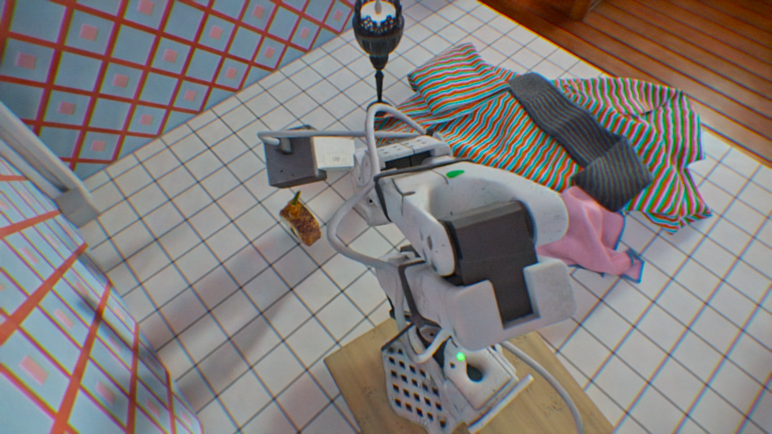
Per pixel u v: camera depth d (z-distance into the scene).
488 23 0.649
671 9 2.044
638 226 0.466
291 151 0.336
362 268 0.442
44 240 0.336
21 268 0.258
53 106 0.427
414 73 0.539
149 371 0.340
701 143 0.508
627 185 0.459
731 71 1.819
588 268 0.425
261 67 0.573
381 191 0.240
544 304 0.170
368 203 0.364
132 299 0.426
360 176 0.299
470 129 0.536
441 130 0.534
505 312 0.173
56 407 0.186
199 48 0.495
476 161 0.499
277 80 0.587
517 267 0.173
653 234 0.461
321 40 0.616
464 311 0.164
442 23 0.649
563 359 0.394
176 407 0.336
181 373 0.389
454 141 0.508
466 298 0.164
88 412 0.208
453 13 0.662
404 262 0.249
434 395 0.348
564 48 1.905
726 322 0.411
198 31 0.481
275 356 0.397
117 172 0.507
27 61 0.388
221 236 0.462
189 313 0.418
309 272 0.440
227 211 0.478
